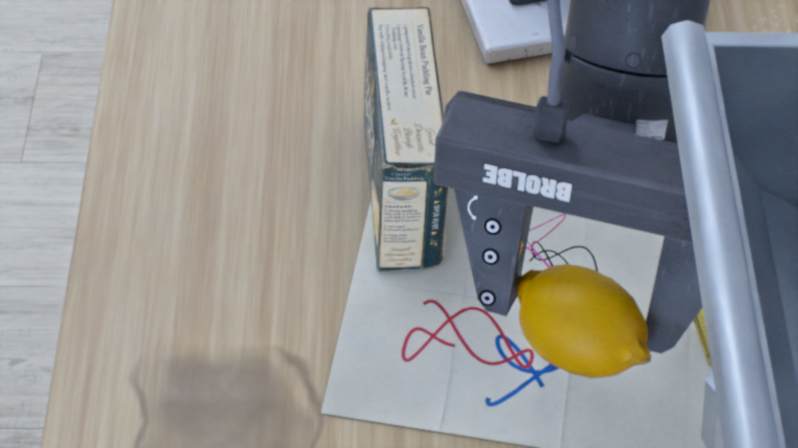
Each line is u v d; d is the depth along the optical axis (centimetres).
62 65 213.2
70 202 198.2
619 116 64.1
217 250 81.5
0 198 198.4
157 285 80.0
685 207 59.1
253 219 82.8
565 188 60.3
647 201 59.5
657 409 75.8
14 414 178.5
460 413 75.5
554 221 83.0
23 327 186.1
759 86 28.0
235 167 85.1
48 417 75.0
